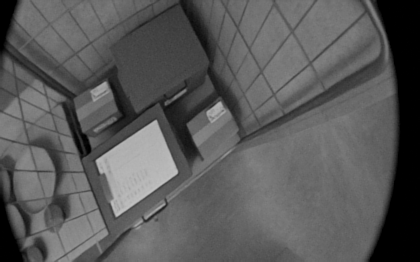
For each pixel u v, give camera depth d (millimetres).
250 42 710
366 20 303
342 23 358
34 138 962
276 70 640
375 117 2106
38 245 867
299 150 1954
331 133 2016
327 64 439
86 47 780
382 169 1996
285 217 1827
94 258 1636
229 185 1843
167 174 756
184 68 840
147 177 748
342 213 1871
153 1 902
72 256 878
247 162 1893
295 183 1892
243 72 858
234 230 1774
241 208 1814
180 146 835
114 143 765
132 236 1700
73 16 687
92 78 1058
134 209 726
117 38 945
